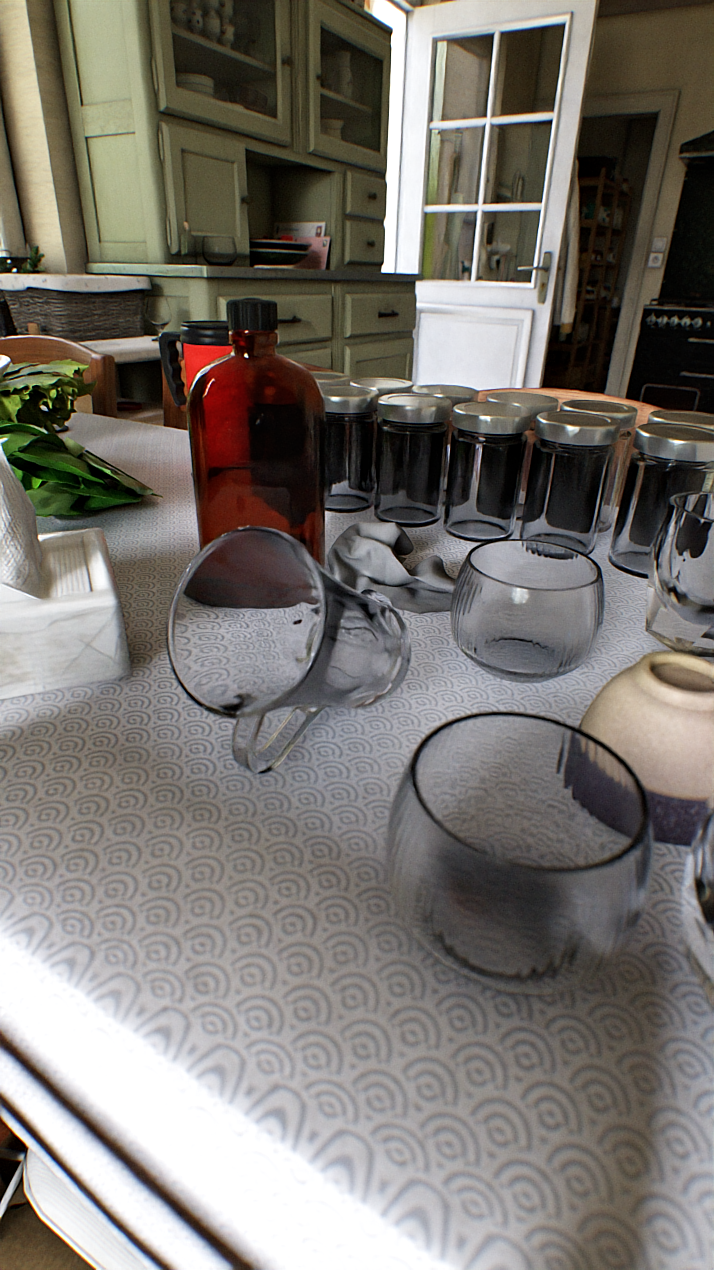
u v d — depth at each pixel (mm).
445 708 394
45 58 1673
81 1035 245
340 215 2399
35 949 246
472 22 2991
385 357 2634
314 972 242
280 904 268
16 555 386
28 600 379
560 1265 170
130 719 376
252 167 2350
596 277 6890
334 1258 198
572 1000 236
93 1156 301
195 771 338
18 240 1884
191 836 299
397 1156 191
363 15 2212
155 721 375
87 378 1214
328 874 283
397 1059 215
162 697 396
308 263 2449
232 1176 216
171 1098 221
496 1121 200
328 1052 216
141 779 332
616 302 6754
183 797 321
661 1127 200
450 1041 221
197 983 236
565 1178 187
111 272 1866
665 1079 213
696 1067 216
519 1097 206
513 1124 199
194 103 1714
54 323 1604
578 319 5643
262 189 2421
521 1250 173
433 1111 202
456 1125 198
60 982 236
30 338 1276
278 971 241
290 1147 193
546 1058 217
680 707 294
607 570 589
